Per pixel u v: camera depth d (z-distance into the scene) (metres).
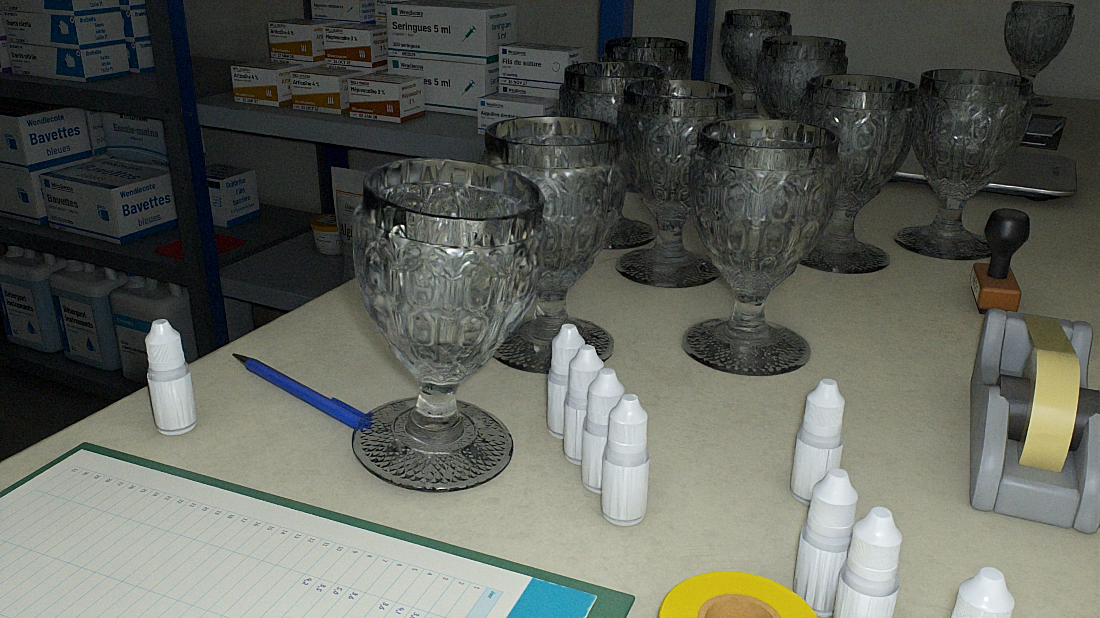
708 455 0.520
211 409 0.561
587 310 0.705
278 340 0.650
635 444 0.442
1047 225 0.908
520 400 0.576
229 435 0.534
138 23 2.099
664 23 1.811
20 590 0.406
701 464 0.512
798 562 0.411
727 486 0.493
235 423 0.546
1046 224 0.911
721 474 0.503
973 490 0.472
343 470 0.502
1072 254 0.832
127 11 2.077
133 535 0.442
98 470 0.491
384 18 1.914
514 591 0.409
